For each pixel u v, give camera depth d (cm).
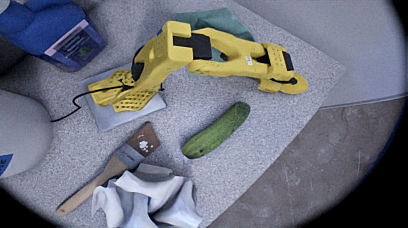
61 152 37.0
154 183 27.5
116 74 39.4
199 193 34.5
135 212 26.8
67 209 31.8
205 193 34.5
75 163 36.3
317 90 41.6
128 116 38.1
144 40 46.1
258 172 35.8
